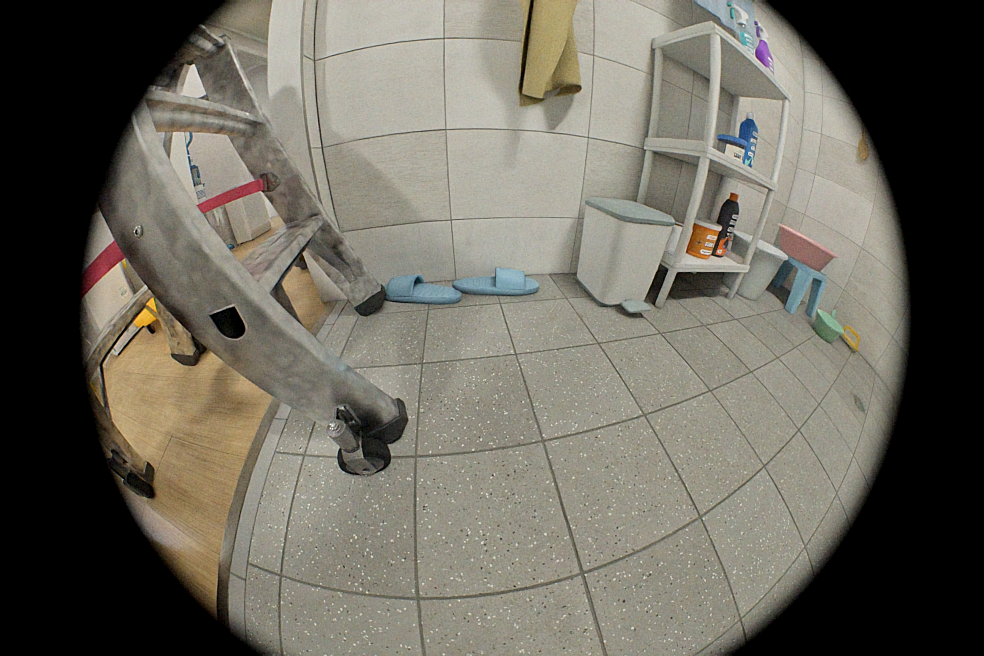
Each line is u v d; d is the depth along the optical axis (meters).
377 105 0.444
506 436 0.358
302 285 0.773
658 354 0.499
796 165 0.598
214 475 0.214
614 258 0.562
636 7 0.303
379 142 0.502
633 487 0.276
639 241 0.527
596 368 0.472
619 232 0.521
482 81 0.452
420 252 0.705
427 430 0.362
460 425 0.373
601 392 0.423
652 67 0.430
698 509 0.226
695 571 0.154
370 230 0.636
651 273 0.595
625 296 0.632
